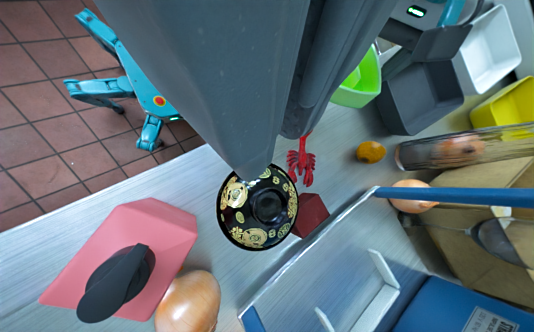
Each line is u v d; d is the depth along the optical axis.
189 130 1.162
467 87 0.558
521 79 0.646
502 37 0.629
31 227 0.242
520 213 0.601
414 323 0.391
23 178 0.908
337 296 0.364
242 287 0.324
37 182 0.921
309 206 0.328
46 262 0.244
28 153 0.919
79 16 0.829
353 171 0.441
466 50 0.619
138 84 0.850
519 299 0.436
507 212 0.569
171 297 0.233
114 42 0.868
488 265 0.439
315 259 0.353
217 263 0.312
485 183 0.433
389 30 0.245
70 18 1.016
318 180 0.403
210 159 0.319
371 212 0.415
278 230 0.247
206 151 0.318
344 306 0.367
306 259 0.346
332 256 0.368
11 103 0.918
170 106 0.888
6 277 0.234
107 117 1.024
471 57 0.626
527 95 0.664
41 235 0.244
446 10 0.185
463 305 0.386
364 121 0.466
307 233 0.322
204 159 0.316
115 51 0.877
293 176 0.369
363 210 0.408
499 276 0.436
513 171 0.435
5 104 0.912
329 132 0.424
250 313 0.286
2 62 0.923
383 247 0.418
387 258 0.419
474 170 0.480
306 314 0.337
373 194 0.422
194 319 0.224
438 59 0.186
